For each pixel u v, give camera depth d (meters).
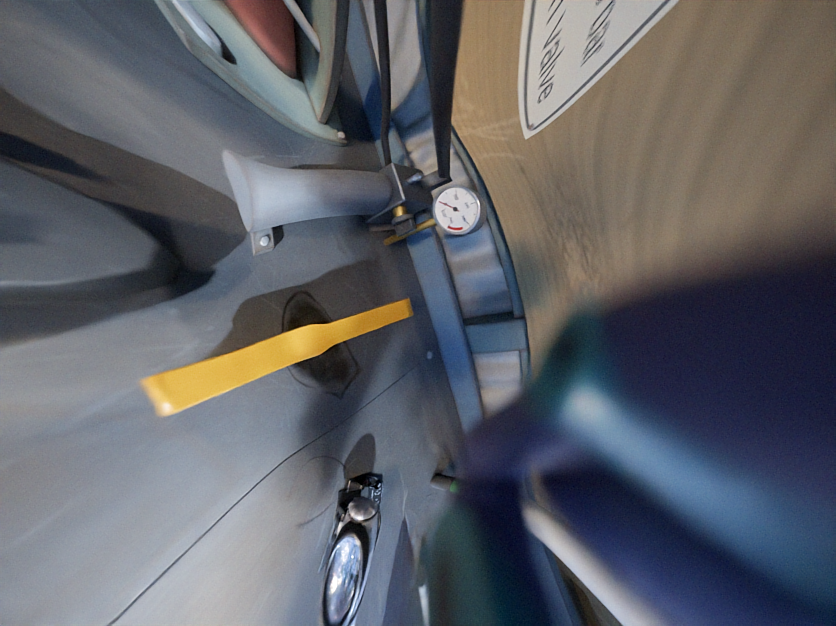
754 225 0.170
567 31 0.189
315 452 0.212
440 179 0.297
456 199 0.261
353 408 0.278
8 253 0.102
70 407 0.121
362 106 0.355
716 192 0.170
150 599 0.138
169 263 0.131
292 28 0.216
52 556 0.123
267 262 0.209
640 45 0.174
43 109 0.137
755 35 0.160
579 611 0.429
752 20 0.160
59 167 0.133
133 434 0.128
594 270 0.227
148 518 0.133
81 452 0.123
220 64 0.187
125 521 0.130
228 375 0.130
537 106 0.203
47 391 0.119
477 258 0.433
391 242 0.361
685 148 0.171
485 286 0.443
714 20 0.164
